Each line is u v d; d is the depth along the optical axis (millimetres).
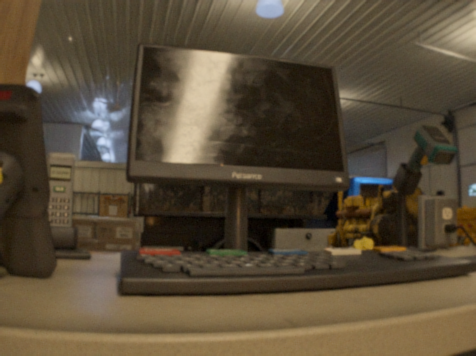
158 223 7098
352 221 5350
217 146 711
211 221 7334
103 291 340
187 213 6455
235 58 769
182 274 350
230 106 738
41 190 347
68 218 672
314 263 405
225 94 742
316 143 762
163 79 720
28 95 313
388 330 242
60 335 196
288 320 254
